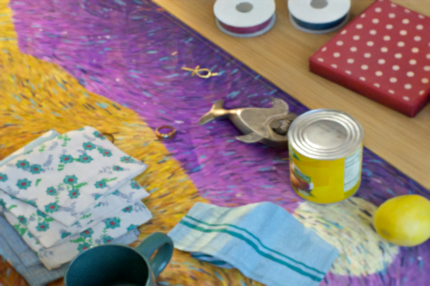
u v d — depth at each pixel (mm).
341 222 1120
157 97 1262
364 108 1222
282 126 1191
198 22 1341
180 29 1334
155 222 1143
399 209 1054
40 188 1155
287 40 1305
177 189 1170
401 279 1068
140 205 1147
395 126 1200
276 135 1169
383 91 1201
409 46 1242
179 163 1193
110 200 1144
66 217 1129
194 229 1129
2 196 1150
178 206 1154
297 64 1277
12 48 1341
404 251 1089
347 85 1236
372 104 1225
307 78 1261
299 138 1076
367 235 1106
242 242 1081
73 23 1360
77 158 1180
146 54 1311
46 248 1109
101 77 1293
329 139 1071
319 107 1229
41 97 1280
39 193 1150
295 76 1265
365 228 1112
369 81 1212
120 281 1089
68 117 1255
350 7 1333
